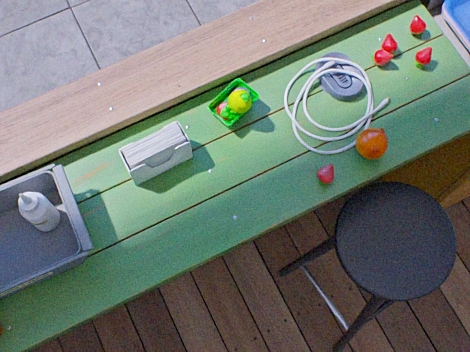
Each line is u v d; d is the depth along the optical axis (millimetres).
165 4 2679
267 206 1336
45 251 1302
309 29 1443
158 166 1330
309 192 1346
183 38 1440
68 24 2649
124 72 1409
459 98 1425
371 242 1520
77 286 1280
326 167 1319
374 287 1476
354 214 1545
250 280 2226
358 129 1395
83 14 2667
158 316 2185
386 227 1533
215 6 2671
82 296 1272
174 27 2635
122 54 2590
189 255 1300
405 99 1426
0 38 2629
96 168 1377
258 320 2173
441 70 1453
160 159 1317
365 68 1459
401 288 1475
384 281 1482
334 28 1454
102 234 1320
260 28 1446
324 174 1316
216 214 1332
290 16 1457
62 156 1420
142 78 1403
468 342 2133
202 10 2664
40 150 1341
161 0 2687
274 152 1383
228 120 1372
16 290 1253
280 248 2267
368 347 2133
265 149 1386
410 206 1551
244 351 2135
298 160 1375
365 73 1425
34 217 1217
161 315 2186
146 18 2654
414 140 1388
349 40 1488
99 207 1343
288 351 2132
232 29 1447
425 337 2141
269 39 1435
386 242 1519
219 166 1373
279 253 2261
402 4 1524
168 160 1346
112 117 1367
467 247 2256
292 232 2289
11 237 1315
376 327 2157
